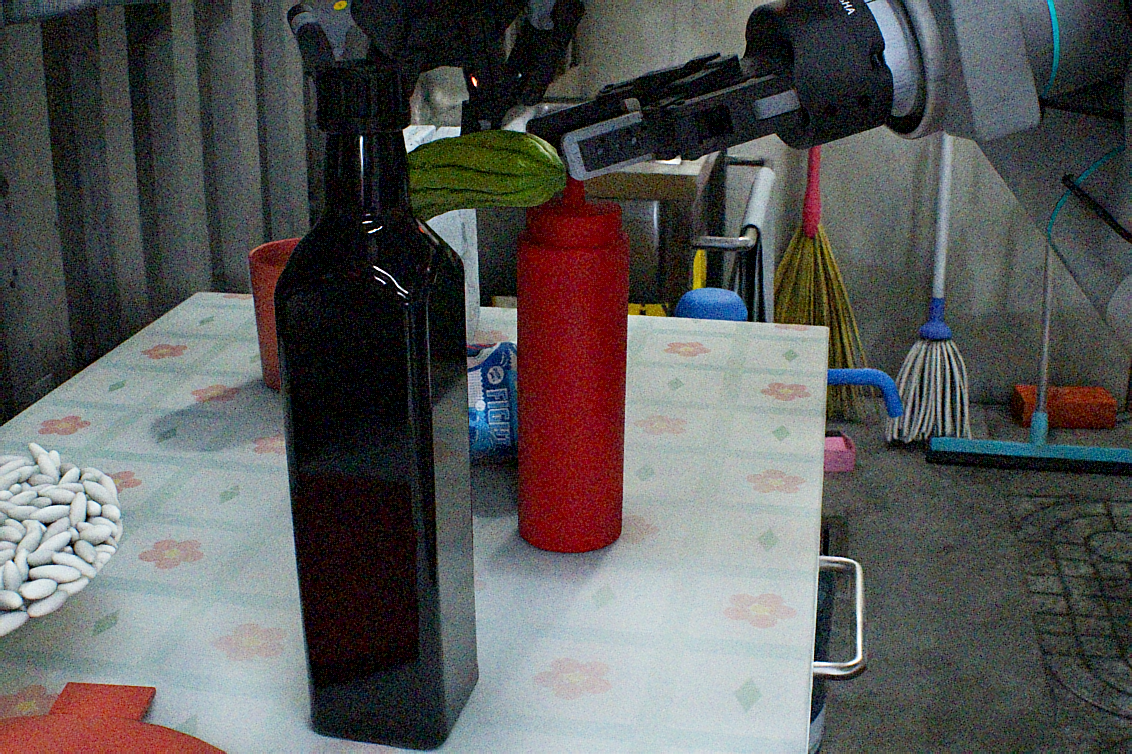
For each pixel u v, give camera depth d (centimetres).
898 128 70.8
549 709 58.0
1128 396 306.0
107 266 106.8
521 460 71.3
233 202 130.1
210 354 100.7
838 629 218.9
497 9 61.8
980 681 203.5
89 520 55.3
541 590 67.8
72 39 100.5
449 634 54.5
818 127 65.9
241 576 68.8
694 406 91.1
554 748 55.3
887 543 247.2
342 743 55.4
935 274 282.5
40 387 96.0
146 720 56.6
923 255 303.9
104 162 104.1
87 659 61.0
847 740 190.0
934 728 192.2
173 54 113.4
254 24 134.7
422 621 52.7
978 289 304.2
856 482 272.2
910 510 260.0
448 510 53.2
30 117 92.7
